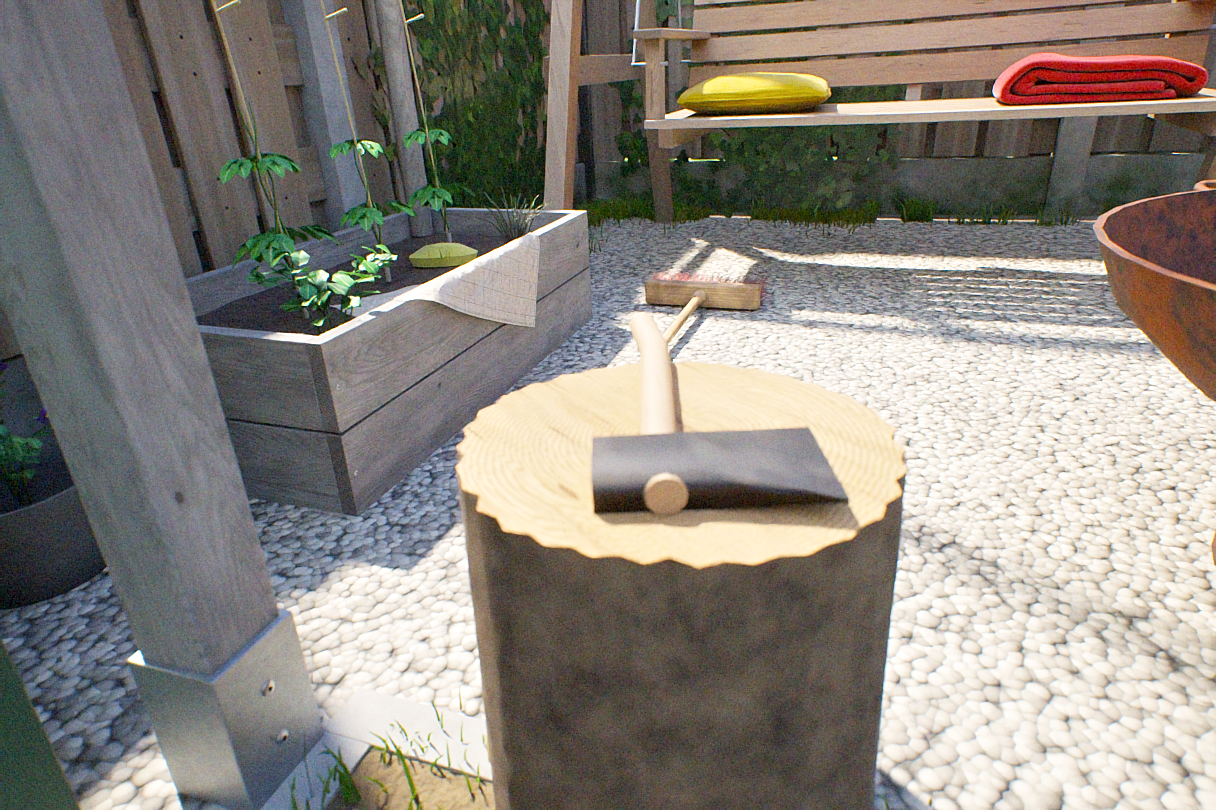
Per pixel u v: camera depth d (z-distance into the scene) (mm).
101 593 1006
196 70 1446
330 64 1737
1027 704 769
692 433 494
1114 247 812
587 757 496
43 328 525
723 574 417
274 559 1055
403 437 1235
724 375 655
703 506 459
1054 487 1135
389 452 1203
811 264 2390
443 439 1352
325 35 1714
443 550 1055
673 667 447
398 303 1194
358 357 1107
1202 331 704
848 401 595
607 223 3159
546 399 625
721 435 495
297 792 710
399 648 880
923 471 1193
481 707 793
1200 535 1015
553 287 1734
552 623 456
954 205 2882
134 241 530
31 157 465
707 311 1998
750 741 463
